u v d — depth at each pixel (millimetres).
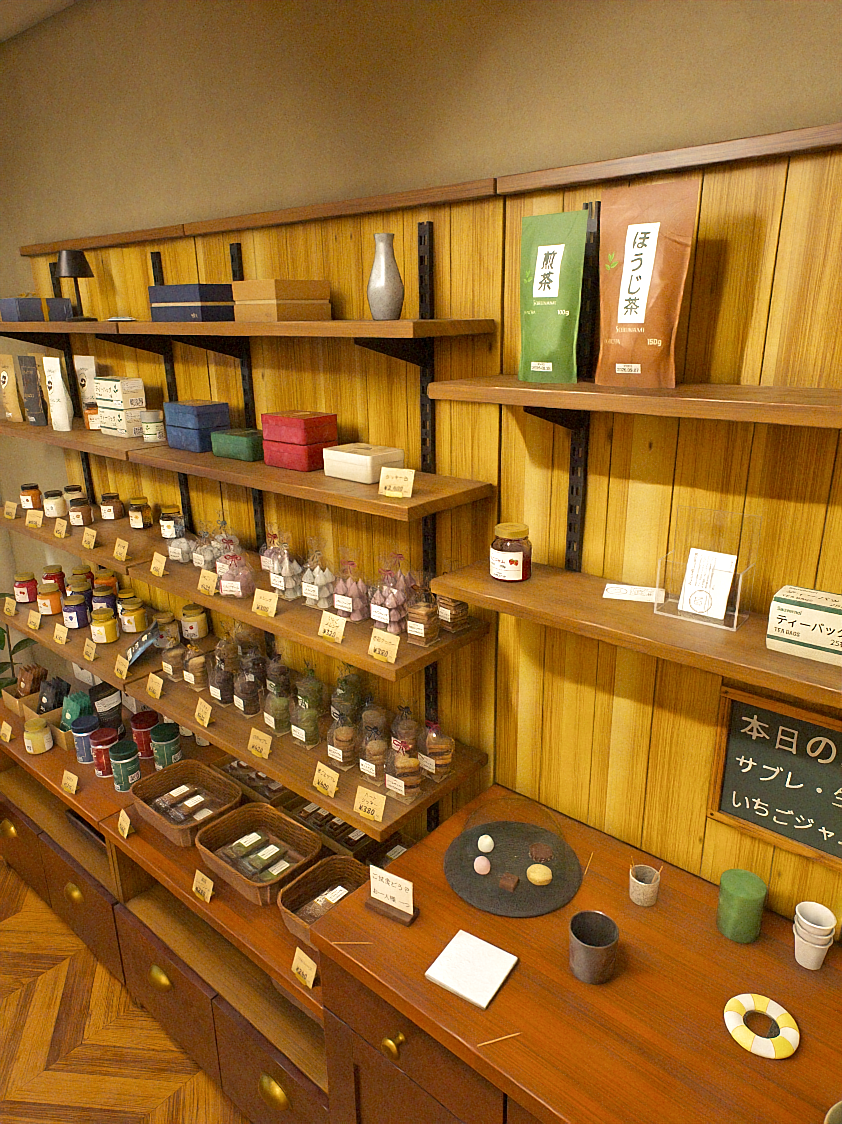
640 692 1292
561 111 1157
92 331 1757
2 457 2919
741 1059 995
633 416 1176
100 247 2053
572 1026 1042
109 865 2109
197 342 1655
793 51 949
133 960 1970
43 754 2190
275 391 1724
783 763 1152
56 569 2466
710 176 1022
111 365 2170
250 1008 1669
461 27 1231
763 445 1062
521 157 1218
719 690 1196
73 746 2214
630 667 1292
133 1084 1887
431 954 1160
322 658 1861
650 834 1352
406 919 1210
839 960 1142
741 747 1190
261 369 1737
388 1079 1199
